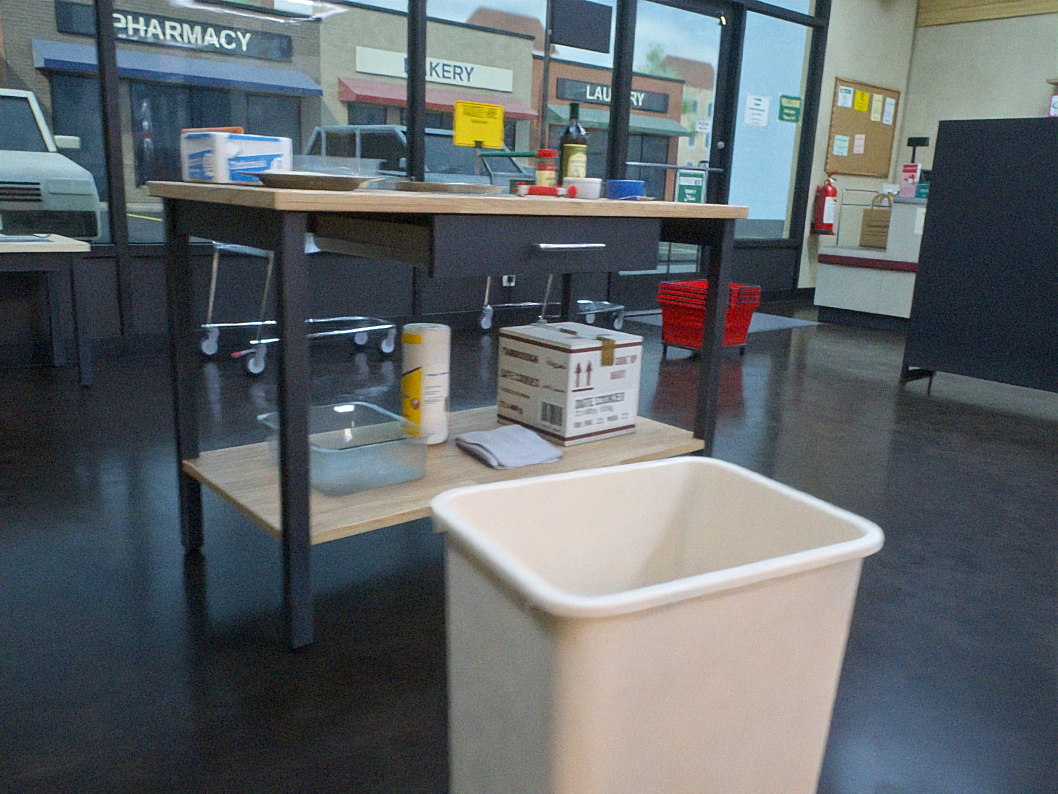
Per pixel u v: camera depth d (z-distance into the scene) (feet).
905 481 8.721
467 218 5.162
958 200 12.989
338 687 4.755
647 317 19.255
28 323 12.002
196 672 4.838
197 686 4.707
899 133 25.619
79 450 8.547
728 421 10.742
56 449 8.546
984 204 12.719
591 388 6.891
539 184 7.377
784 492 3.226
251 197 4.558
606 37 17.229
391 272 15.559
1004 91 23.382
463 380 12.347
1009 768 4.320
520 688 2.600
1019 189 12.339
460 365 13.361
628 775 2.575
